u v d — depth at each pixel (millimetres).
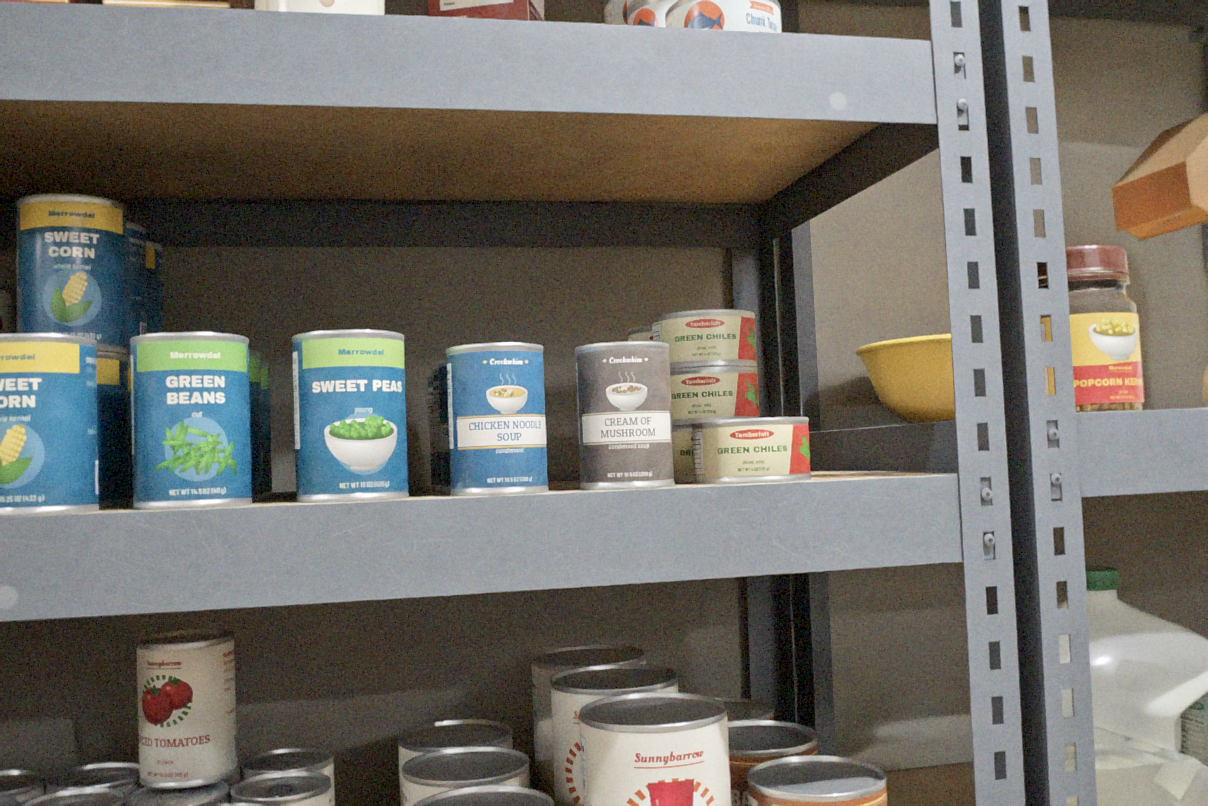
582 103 723
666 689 893
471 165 1012
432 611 1144
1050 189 791
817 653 1209
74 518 641
